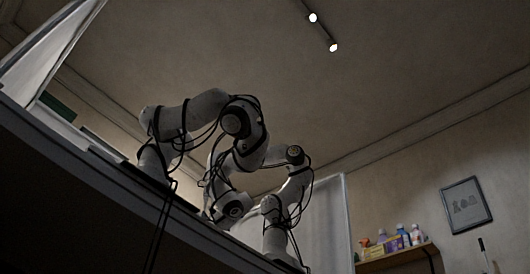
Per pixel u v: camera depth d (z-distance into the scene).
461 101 2.546
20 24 2.346
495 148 2.200
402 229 2.322
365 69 2.458
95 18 2.305
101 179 0.804
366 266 2.287
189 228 0.971
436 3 2.006
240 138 1.089
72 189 0.883
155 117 1.149
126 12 2.262
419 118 2.752
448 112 2.627
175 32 2.365
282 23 2.252
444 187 2.330
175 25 2.323
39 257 1.392
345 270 1.768
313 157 3.237
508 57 2.202
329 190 2.235
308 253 2.024
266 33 2.320
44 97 2.150
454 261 1.971
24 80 1.215
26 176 0.865
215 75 2.626
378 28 2.201
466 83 2.433
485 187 2.100
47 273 1.562
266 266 1.165
